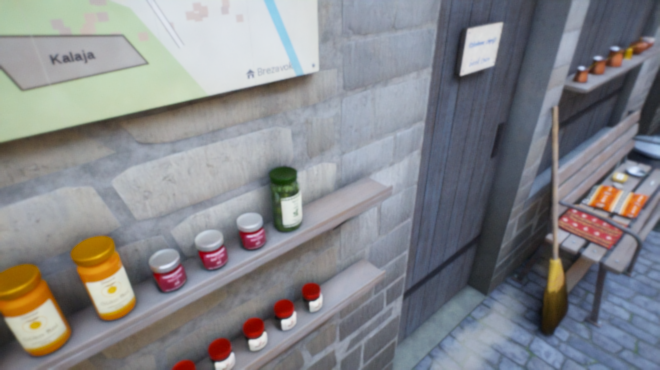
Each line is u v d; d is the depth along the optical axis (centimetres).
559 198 205.5
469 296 234.7
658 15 255.0
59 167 55.0
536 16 160.9
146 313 62.9
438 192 166.3
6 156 50.4
